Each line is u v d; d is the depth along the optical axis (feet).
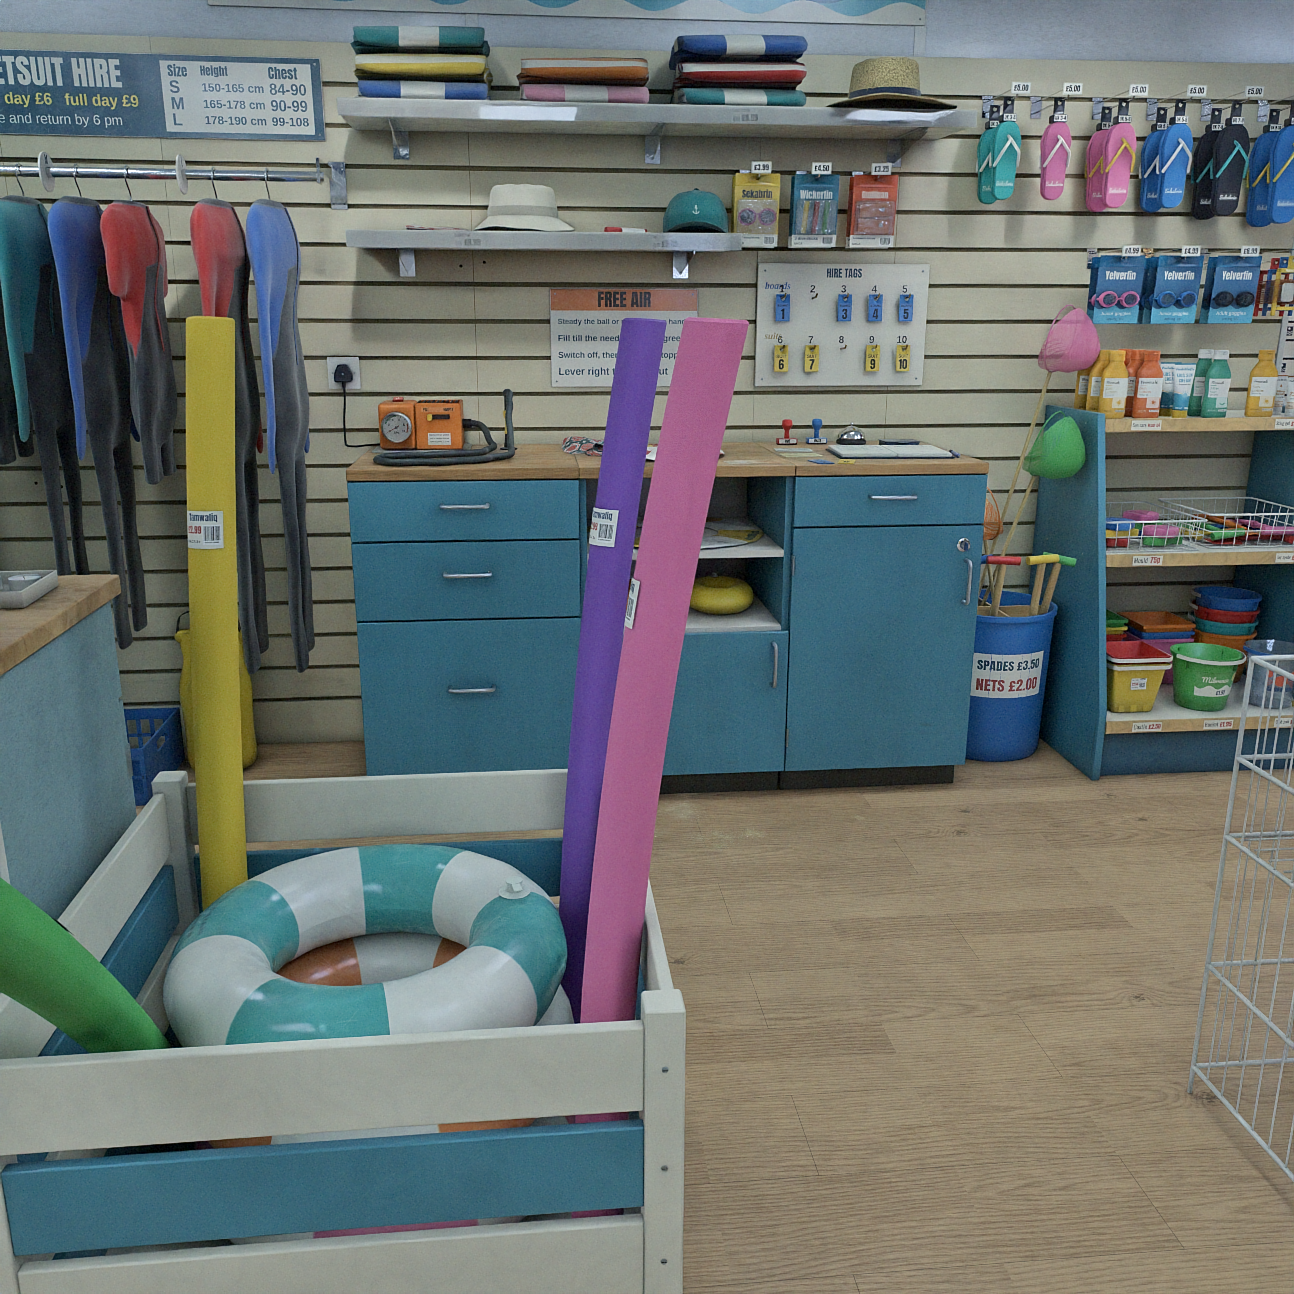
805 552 9.782
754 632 9.931
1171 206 10.628
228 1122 3.620
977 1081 6.568
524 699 9.873
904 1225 5.534
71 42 9.875
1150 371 10.618
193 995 4.368
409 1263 3.827
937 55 10.659
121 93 9.994
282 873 5.196
